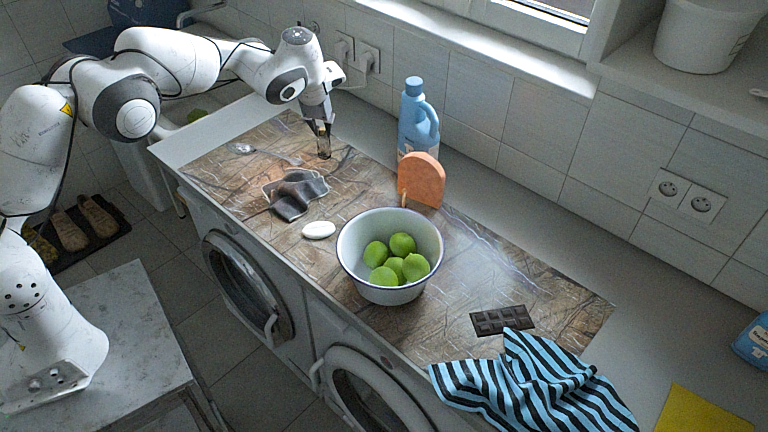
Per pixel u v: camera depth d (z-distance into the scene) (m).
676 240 1.199
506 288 1.190
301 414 1.900
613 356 1.074
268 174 1.462
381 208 1.205
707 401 1.004
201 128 1.616
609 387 1.010
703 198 1.099
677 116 1.045
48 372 1.006
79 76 0.840
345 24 1.593
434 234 1.163
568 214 1.359
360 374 1.311
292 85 1.156
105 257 2.413
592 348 1.086
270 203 1.364
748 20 0.679
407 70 1.512
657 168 1.135
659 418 0.980
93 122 0.834
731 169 1.028
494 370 1.039
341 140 1.572
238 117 1.657
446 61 1.389
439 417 1.221
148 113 0.849
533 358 1.056
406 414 1.254
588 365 1.050
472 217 1.351
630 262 1.248
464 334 1.106
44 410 1.017
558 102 1.219
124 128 0.830
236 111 1.680
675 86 0.727
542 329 1.115
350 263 1.195
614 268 1.235
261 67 1.144
